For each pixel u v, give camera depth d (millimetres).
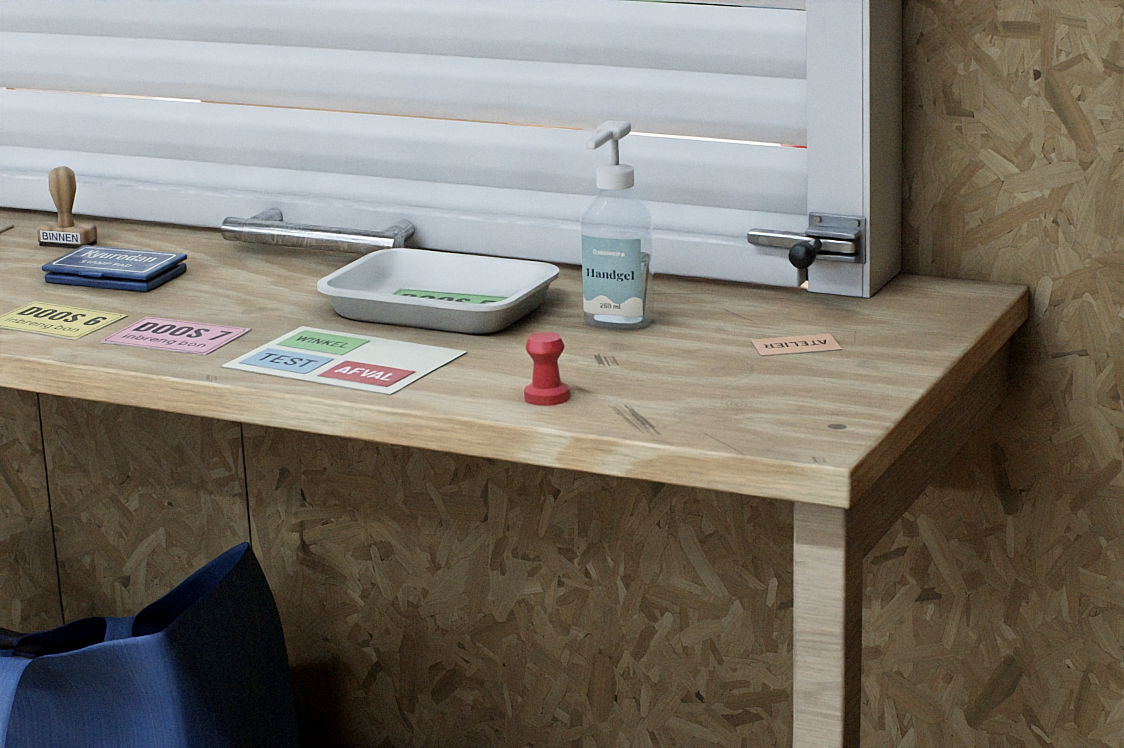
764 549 2260
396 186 2230
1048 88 2008
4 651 2367
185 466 2530
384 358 1934
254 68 2264
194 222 2314
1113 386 2062
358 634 2498
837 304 2033
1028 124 2025
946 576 2186
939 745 2241
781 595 2267
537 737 2439
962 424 1977
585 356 1927
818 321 1991
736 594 2287
